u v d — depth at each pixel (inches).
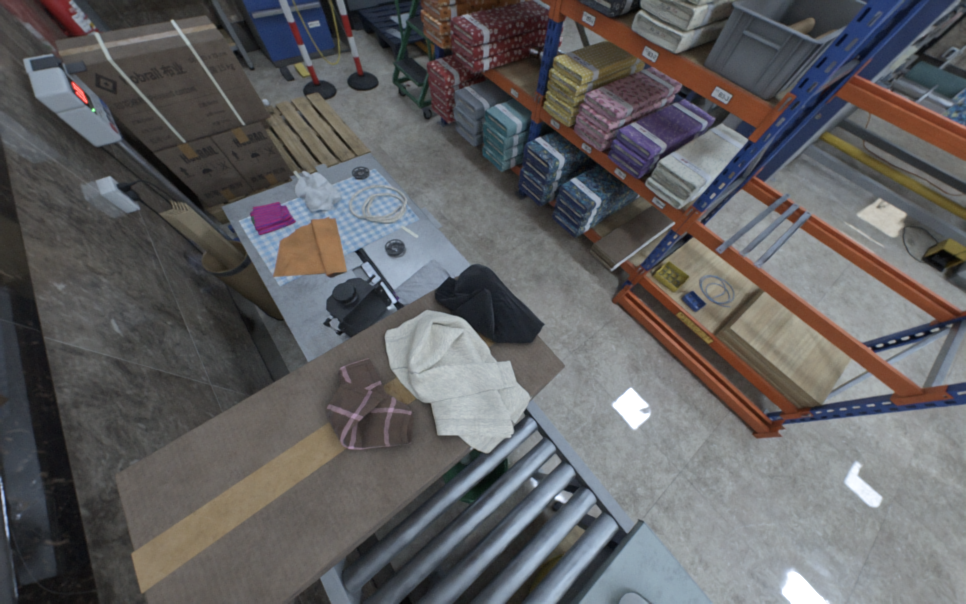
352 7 126.93
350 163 46.17
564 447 30.38
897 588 51.90
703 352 69.67
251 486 15.06
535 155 67.80
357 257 38.43
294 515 14.68
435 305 20.59
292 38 103.59
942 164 115.56
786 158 89.34
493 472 52.78
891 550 54.46
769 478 58.32
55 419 18.56
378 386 17.21
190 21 54.97
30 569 13.95
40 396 18.60
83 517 17.18
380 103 103.07
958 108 72.60
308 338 33.06
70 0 65.98
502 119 70.89
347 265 37.76
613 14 45.47
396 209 42.18
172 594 13.07
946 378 71.99
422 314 19.80
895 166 111.74
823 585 51.20
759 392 66.31
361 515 14.91
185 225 42.40
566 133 63.94
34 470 16.22
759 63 37.07
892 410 44.97
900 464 61.69
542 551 26.17
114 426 21.99
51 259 26.05
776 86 37.03
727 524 54.15
